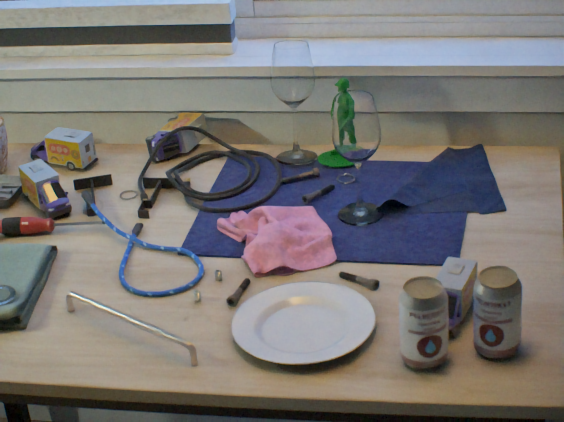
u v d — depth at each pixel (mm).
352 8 2416
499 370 1729
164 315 1931
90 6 2428
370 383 1735
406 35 2413
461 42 2368
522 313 1842
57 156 2386
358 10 2415
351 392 1721
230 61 2389
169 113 2494
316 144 2462
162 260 2073
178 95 2453
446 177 2213
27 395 1875
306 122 2444
